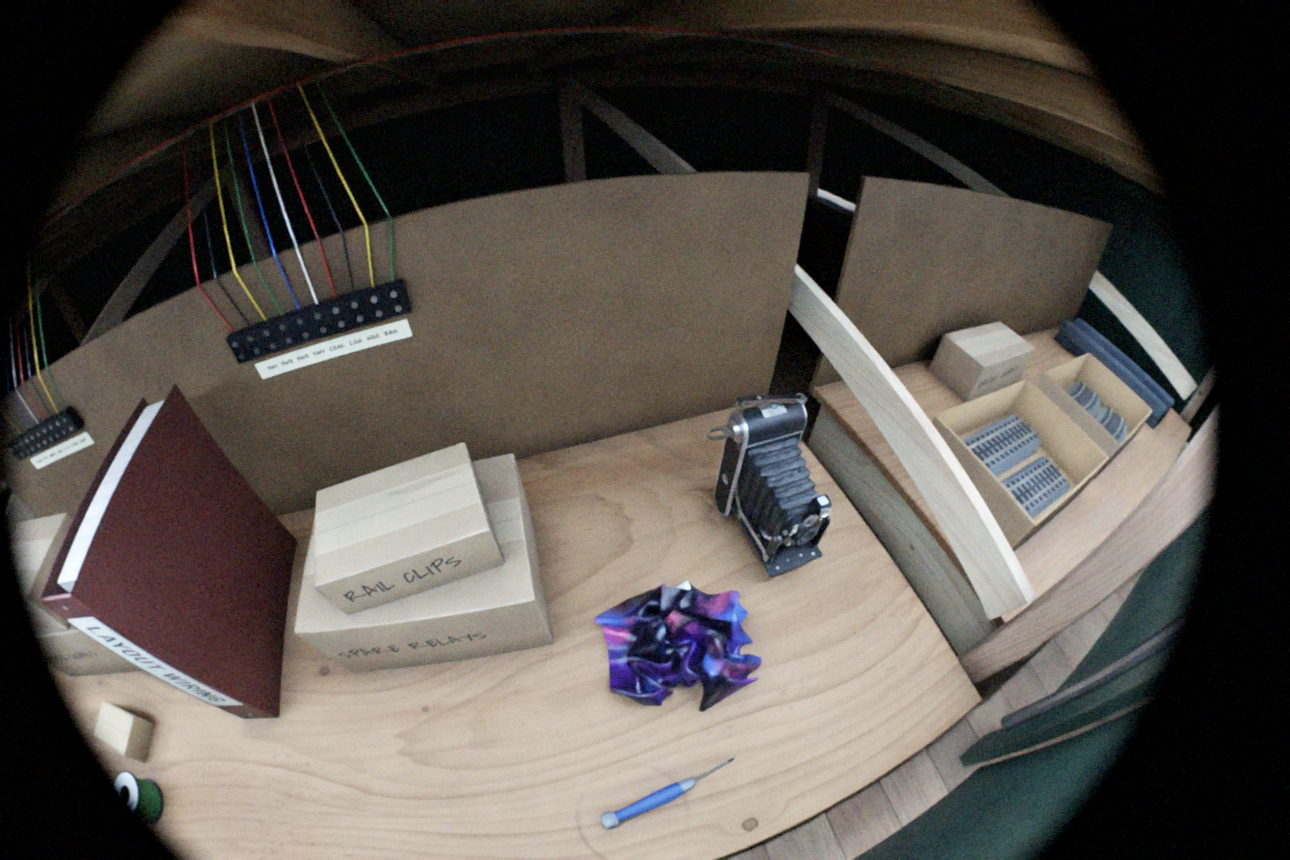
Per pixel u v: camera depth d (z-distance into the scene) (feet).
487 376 1.760
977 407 1.908
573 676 1.366
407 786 1.064
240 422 1.496
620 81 5.196
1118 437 1.811
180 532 1.005
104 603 0.611
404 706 1.269
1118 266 2.638
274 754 1.066
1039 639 0.894
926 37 1.263
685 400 2.182
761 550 1.567
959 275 2.151
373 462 1.865
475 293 1.510
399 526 1.138
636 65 4.584
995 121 3.416
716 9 1.149
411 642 1.230
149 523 0.870
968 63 1.211
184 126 1.383
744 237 1.655
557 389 1.910
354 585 1.056
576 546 1.750
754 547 1.579
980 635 1.449
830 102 5.676
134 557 0.772
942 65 1.348
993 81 1.144
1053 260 2.348
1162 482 0.563
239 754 1.032
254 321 1.271
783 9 0.884
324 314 1.315
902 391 1.574
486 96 4.884
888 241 1.847
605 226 1.481
